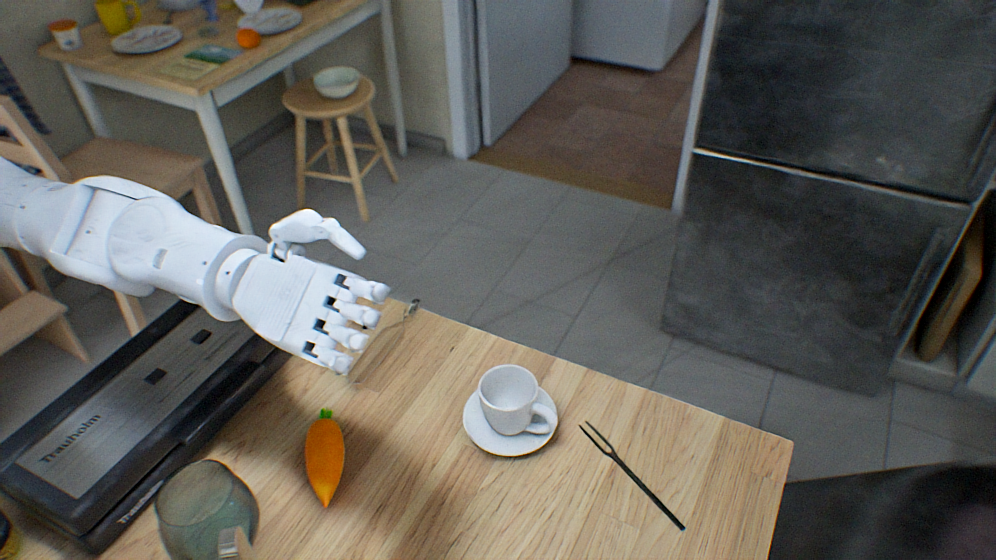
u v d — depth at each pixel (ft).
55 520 2.201
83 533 2.189
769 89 4.986
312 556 2.261
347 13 7.888
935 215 4.974
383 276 7.889
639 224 8.463
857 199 5.167
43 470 2.255
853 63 4.630
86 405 2.452
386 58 8.873
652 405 2.675
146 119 8.418
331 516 2.366
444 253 8.166
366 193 9.175
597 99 10.965
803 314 5.995
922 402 6.319
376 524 2.338
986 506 4.302
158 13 7.620
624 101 10.885
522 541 2.275
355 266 8.040
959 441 6.000
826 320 5.923
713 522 2.304
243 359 2.621
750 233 5.762
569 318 7.276
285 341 1.830
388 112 9.914
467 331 3.009
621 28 11.218
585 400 2.703
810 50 4.705
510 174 9.406
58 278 7.953
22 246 2.271
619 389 2.739
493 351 2.915
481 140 10.122
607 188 9.073
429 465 2.505
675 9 11.016
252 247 1.989
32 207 2.209
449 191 9.146
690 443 2.539
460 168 9.563
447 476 2.468
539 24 10.263
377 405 2.719
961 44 4.288
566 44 11.460
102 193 2.076
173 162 7.078
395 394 2.758
